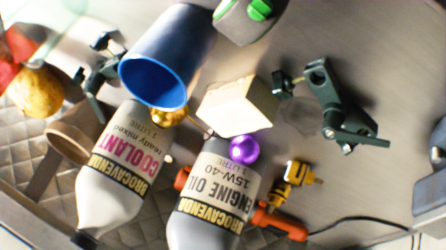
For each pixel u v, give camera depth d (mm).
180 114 451
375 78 312
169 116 446
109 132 474
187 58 291
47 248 461
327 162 465
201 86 429
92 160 448
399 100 320
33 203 599
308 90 365
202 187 462
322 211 601
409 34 253
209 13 326
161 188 721
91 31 412
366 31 273
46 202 624
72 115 523
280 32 314
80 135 501
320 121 399
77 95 578
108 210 431
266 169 544
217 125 416
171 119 449
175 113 448
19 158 642
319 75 340
